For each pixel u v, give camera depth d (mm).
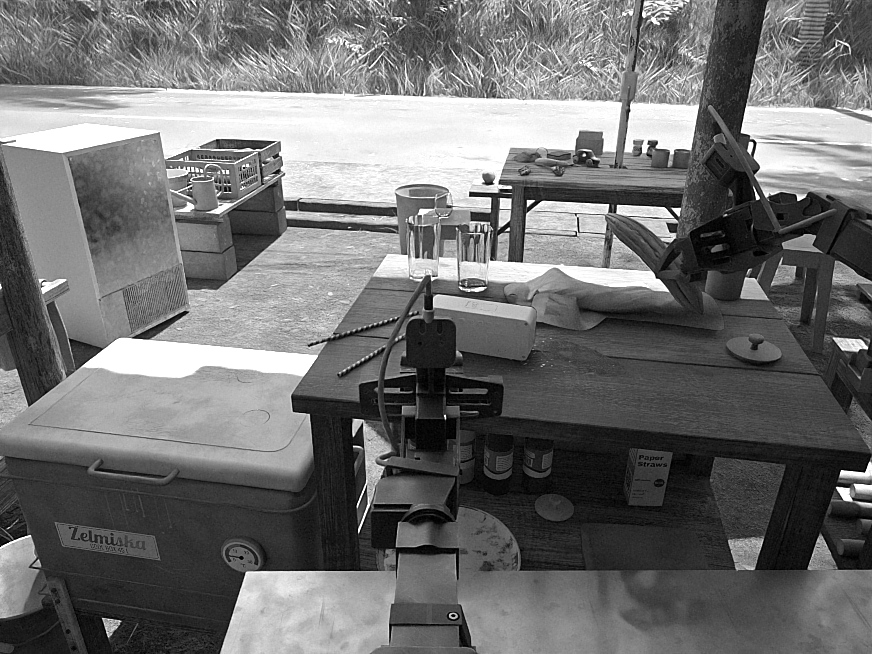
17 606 1620
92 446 1147
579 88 9252
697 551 1156
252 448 1143
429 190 3930
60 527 1235
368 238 4262
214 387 1319
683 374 976
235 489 1127
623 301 1112
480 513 1320
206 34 11663
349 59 11065
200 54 11969
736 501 2064
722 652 775
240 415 1233
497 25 11406
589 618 816
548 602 837
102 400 1275
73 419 1217
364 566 1216
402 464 571
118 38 12145
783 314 3283
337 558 1073
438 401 644
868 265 589
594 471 1464
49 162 2554
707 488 1416
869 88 10124
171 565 1230
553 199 2801
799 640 790
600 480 1437
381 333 1087
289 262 3873
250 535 1160
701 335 1088
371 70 10914
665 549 1162
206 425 1203
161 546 1212
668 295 1104
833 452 818
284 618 813
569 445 1534
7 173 1514
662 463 1316
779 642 787
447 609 414
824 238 626
